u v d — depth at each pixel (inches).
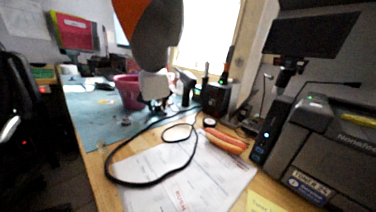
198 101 26.10
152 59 12.23
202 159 11.99
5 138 18.48
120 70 47.46
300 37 12.76
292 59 13.57
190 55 40.08
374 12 15.88
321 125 7.89
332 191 8.11
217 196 8.92
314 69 20.68
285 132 9.52
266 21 23.40
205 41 35.26
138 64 12.88
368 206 7.08
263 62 25.38
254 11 25.71
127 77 20.33
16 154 41.63
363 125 9.71
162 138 13.69
